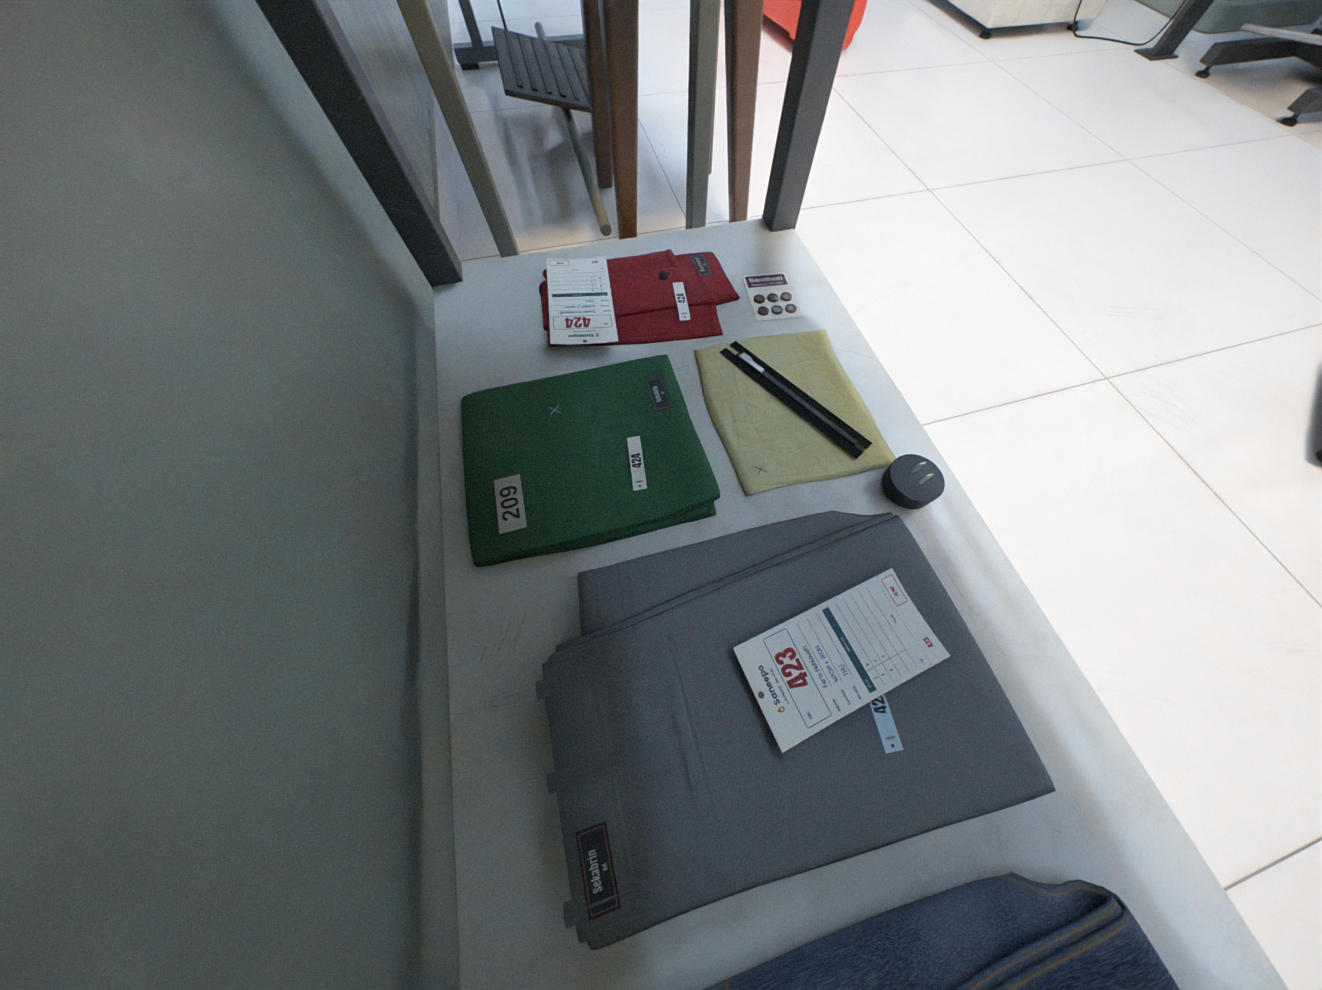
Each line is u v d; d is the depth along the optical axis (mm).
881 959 245
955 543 384
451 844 341
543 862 274
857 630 319
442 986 292
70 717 148
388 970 251
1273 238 944
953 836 287
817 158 1034
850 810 274
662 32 1349
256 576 231
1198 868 283
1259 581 576
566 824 262
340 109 359
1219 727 493
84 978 136
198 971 165
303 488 281
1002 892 261
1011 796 275
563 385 438
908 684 306
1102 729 319
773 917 265
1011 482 634
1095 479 642
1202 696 508
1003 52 1366
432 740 351
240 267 275
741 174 776
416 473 440
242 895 186
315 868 222
